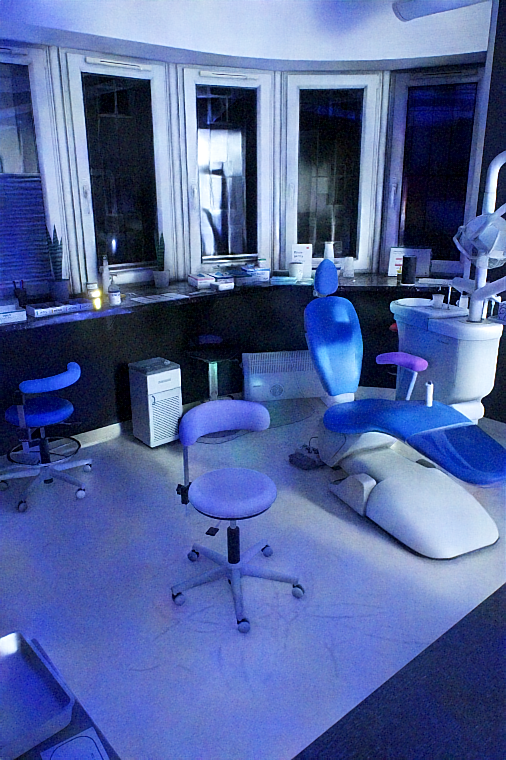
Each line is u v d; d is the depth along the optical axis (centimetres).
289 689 213.1
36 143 362.6
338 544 298.4
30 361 373.3
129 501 340.3
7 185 356.7
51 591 265.4
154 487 355.8
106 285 395.2
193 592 264.1
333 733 196.0
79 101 370.9
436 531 287.7
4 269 366.0
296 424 447.1
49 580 272.8
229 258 463.9
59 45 353.6
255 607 254.5
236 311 464.5
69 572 278.3
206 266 457.1
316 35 397.6
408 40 393.8
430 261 454.3
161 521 319.9
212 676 219.0
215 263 461.0
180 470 376.6
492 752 189.1
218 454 398.5
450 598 259.1
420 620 246.2
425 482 314.7
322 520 319.7
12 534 308.9
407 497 303.5
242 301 464.2
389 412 307.7
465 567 279.9
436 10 340.3
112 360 410.7
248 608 253.9
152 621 246.8
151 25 348.4
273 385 472.1
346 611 251.7
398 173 455.2
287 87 441.1
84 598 260.8
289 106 445.0
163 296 387.4
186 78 412.2
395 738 194.1
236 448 407.4
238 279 426.6
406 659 226.2
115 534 308.3
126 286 424.4
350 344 371.1
